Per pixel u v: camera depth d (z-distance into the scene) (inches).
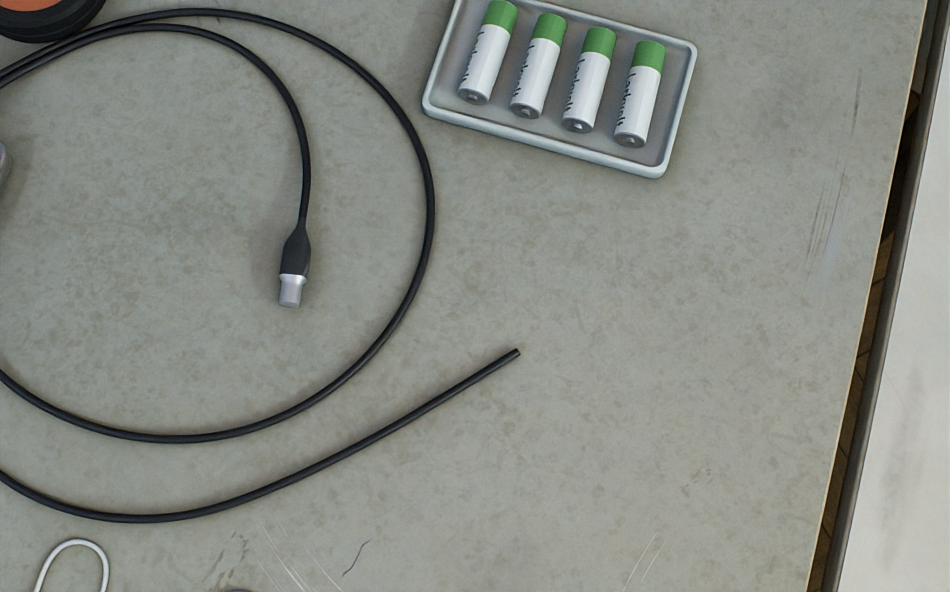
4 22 22.15
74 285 21.38
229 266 21.54
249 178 22.05
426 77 22.73
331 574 19.98
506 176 22.16
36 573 19.89
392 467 20.53
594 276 21.62
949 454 20.78
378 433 20.55
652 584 20.03
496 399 20.92
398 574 20.01
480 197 22.03
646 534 20.28
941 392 21.11
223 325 21.22
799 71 22.93
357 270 21.57
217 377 20.94
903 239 22.04
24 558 19.96
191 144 22.23
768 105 22.70
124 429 20.64
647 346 21.25
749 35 23.14
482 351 21.17
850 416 49.91
